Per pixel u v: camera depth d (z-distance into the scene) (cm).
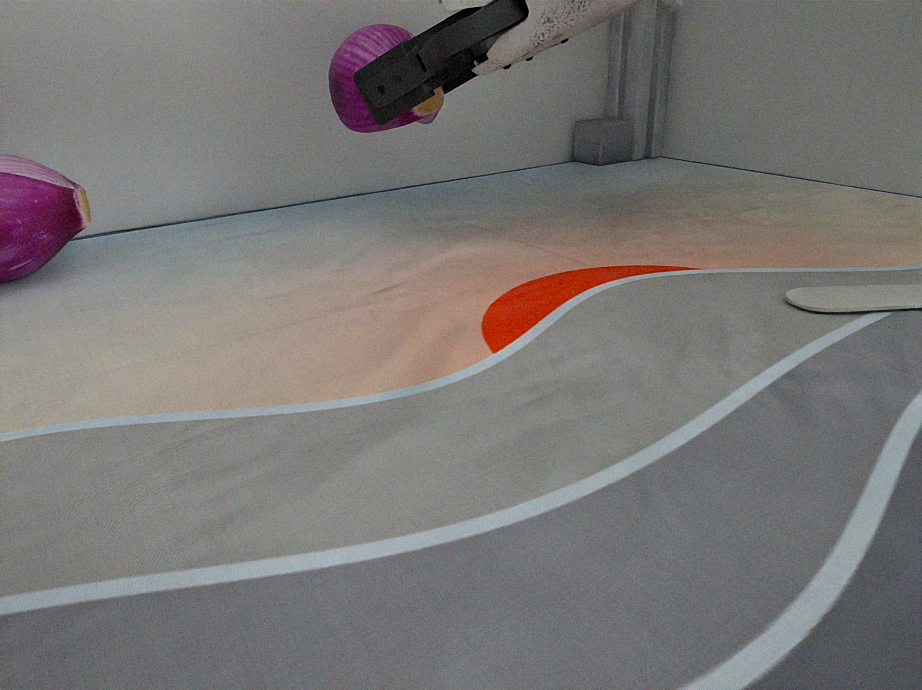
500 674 12.9
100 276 35.6
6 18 37.2
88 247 40.7
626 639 13.5
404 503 17.7
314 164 49.7
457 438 20.4
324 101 48.6
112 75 40.9
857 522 16.5
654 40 60.1
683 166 59.6
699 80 59.1
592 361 24.9
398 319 29.1
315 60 47.3
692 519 16.8
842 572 15.0
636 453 19.5
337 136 50.0
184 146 44.4
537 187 53.1
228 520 17.2
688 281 32.5
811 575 15.0
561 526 16.7
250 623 14.2
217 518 17.3
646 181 54.1
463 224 43.4
